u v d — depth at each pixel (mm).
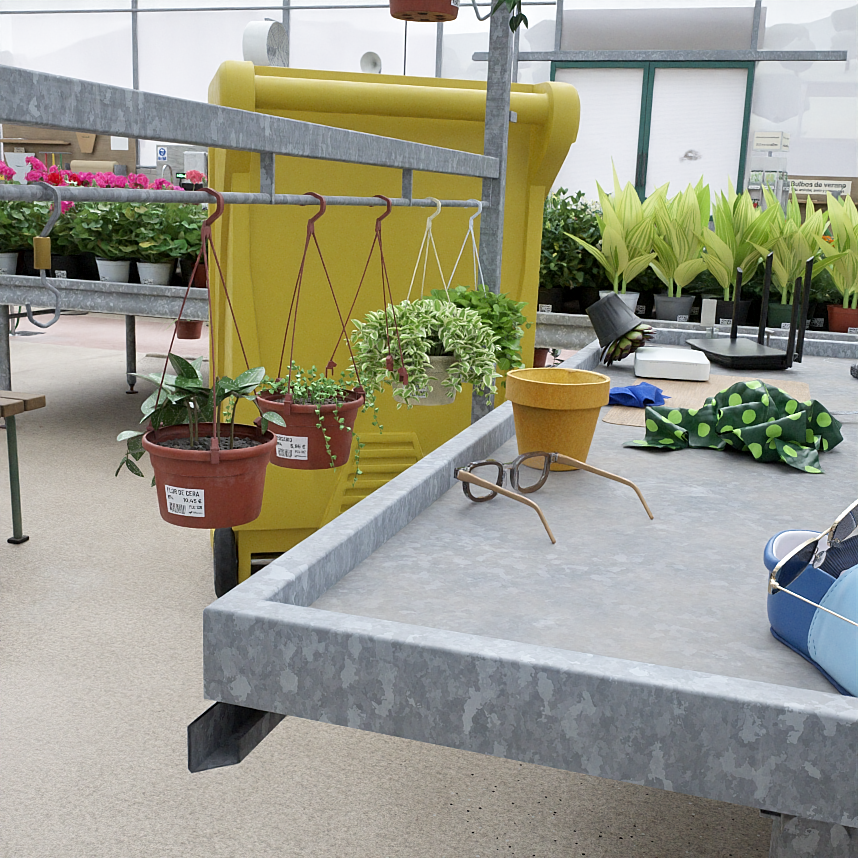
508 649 660
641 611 819
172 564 2955
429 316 1744
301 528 2680
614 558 940
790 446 1300
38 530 3200
